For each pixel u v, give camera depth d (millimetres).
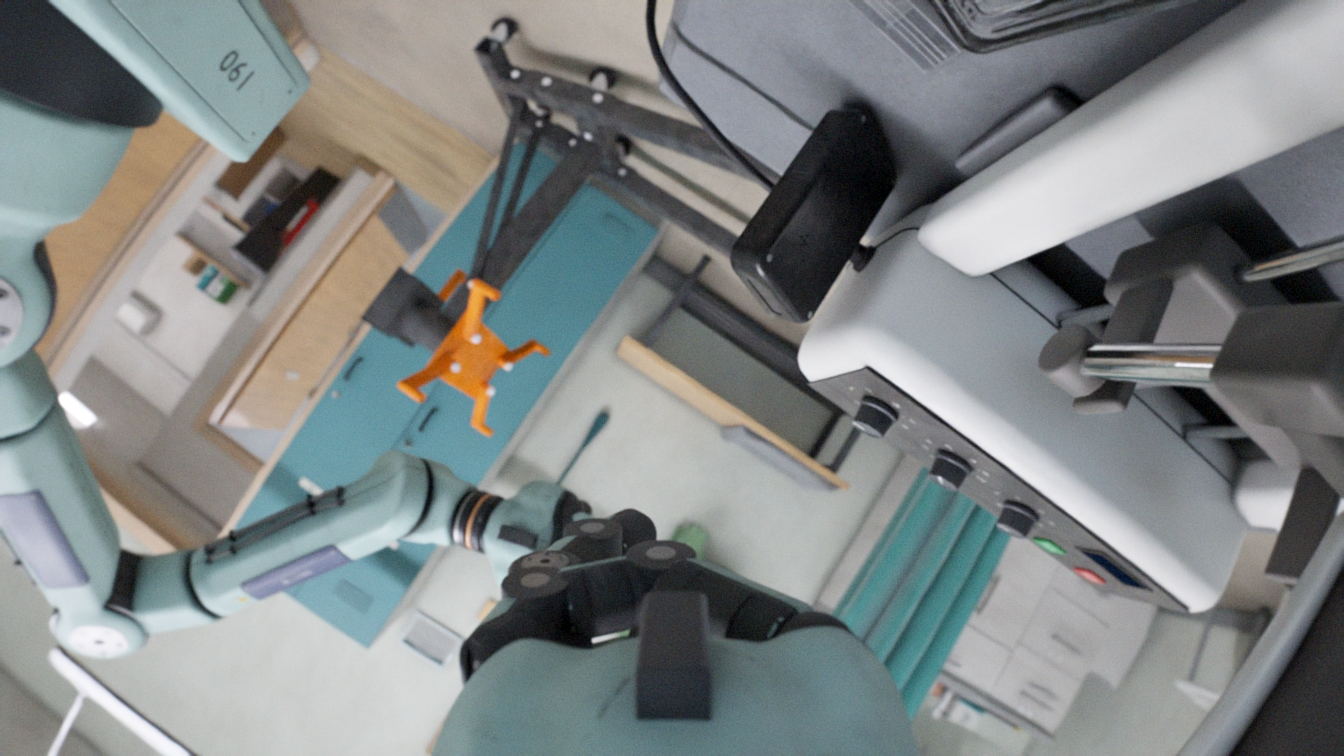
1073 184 240
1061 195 250
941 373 339
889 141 366
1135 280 272
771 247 325
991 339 346
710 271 2541
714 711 122
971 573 1616
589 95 1573
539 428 2594
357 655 2376
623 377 2674
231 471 3884
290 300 4047
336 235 4141
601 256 2233
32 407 387
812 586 2730
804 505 2758
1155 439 362
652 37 383
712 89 419
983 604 2270
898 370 341
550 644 155
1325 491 271
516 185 1809
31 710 2001
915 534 1621
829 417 2816
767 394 2776
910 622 1589
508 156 1684
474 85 2181
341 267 4401
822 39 323
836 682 138
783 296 342
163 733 1313
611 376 2665
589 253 2226
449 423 2090
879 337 338
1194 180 201
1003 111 295
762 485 2734
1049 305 356
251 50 339
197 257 6261
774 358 2584
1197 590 363
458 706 144
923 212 360
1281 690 152
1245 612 2251
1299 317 143
